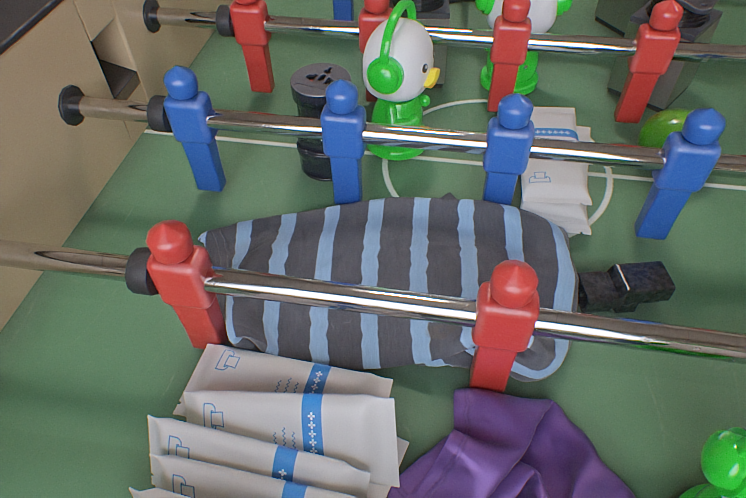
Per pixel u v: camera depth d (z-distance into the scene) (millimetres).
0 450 351
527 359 348
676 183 397
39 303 424
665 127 474
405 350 371
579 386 372
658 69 495
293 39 676
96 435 356
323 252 426
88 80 472
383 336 382
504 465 313
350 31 521
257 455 299
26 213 420
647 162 393
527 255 414
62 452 349
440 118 568
